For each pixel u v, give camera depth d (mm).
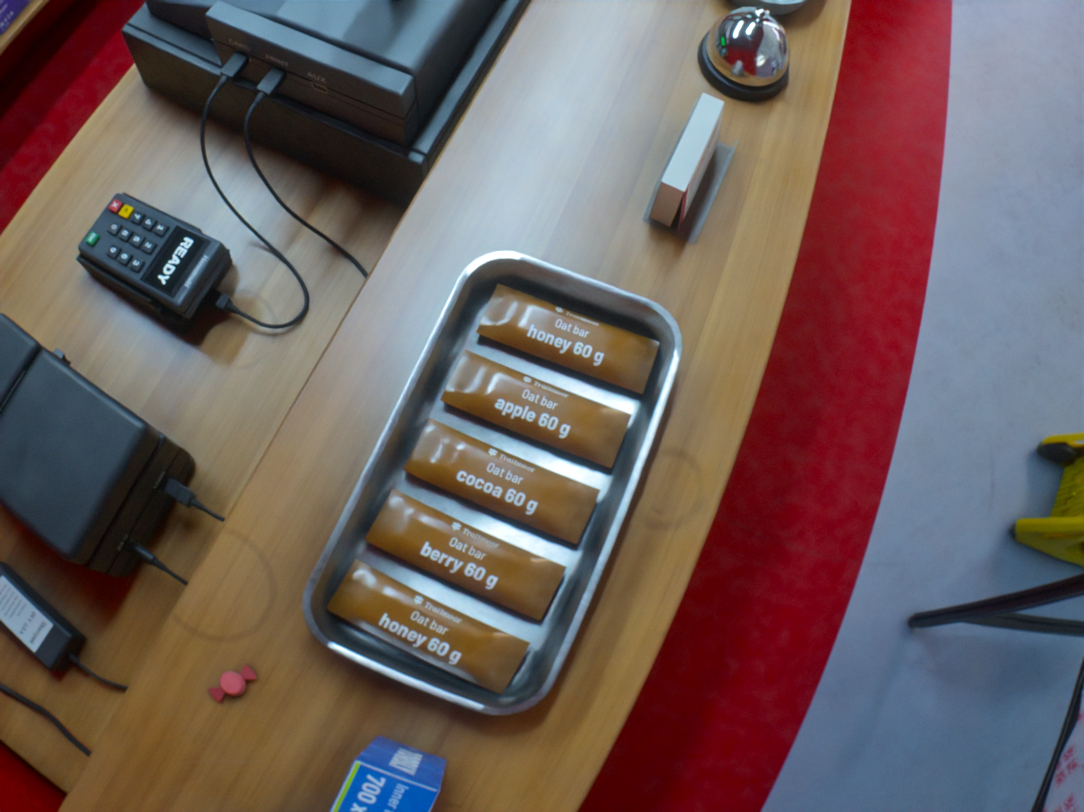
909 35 2281
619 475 475
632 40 715
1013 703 1055
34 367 557
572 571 437
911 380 1606
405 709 375
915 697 1119
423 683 365
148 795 307
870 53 2227
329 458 481
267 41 723
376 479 457
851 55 2219
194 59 809
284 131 817
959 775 963
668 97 677
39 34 2145
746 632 1266
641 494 473
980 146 2025
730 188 623
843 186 1940
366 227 814
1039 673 1090
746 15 670
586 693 385
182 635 391
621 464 481
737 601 1312
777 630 1264
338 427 495
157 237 728
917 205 1904
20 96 2021
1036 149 2021
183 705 358
